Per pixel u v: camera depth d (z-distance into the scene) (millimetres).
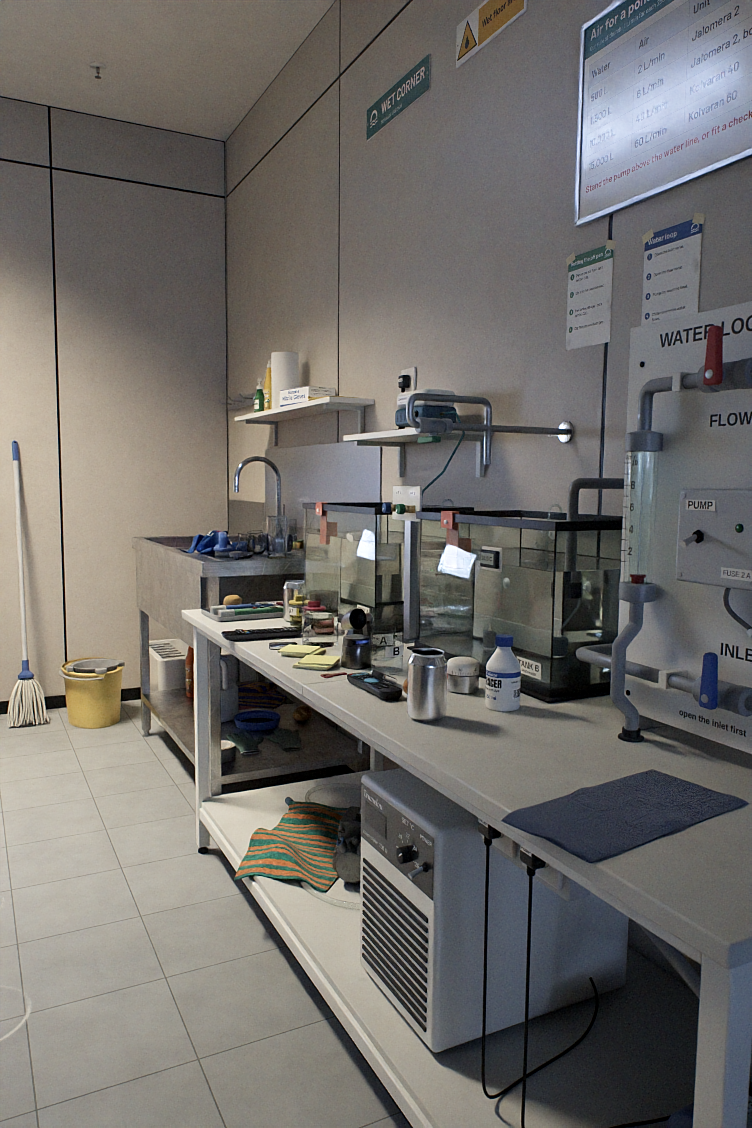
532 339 2025
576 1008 1536
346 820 2057
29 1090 1544
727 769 1138
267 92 3634
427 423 1731
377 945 1557
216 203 4227
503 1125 1255
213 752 2620
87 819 2774
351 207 2914
